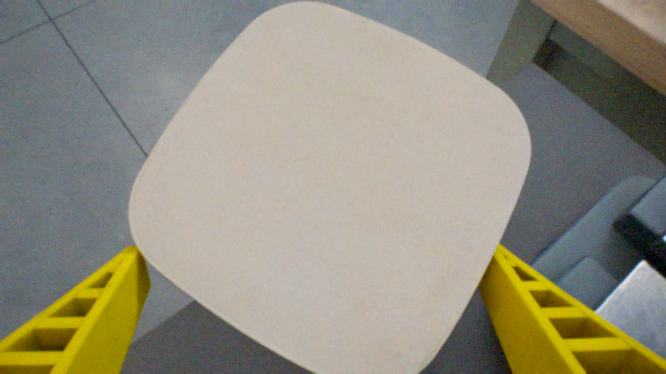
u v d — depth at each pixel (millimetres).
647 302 223
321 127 135
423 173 131
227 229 128
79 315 112
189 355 255
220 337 260
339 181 131
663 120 422
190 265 125
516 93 352
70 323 101
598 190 313
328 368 118
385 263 125
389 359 118
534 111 344
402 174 131
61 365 90
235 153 134
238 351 257
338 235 127
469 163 132
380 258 125
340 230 127
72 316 110
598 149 329
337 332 120
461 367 256
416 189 130
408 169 132
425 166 132
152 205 130
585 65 506
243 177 132
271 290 123
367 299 122
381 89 138
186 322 263
